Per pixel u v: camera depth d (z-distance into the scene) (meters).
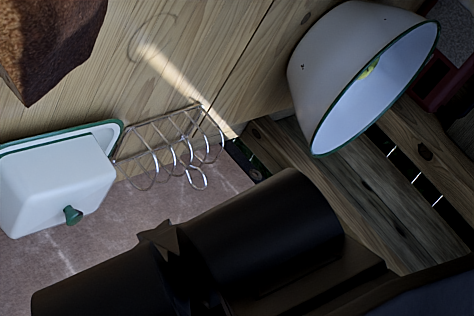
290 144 1.052
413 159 1.159
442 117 1.229
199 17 0.655
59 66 0.446
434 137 1.167
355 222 0.981
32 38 0.390
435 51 1.036
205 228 0.091
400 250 1.028
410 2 0.995
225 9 0.673
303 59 0.828
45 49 0.400
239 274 0.087
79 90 0.632
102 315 0.089
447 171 1.110
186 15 0.638
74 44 0.442
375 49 0.742
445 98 1.051
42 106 0.615
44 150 0.653
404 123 1.155
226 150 1.070
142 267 0.091
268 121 1.072
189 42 0.683
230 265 0.088
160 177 0.975
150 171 0.976
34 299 0.095
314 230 0.087
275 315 0.076
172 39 0.659
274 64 0.860
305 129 0.852
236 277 0.088
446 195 1.124
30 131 0.636
